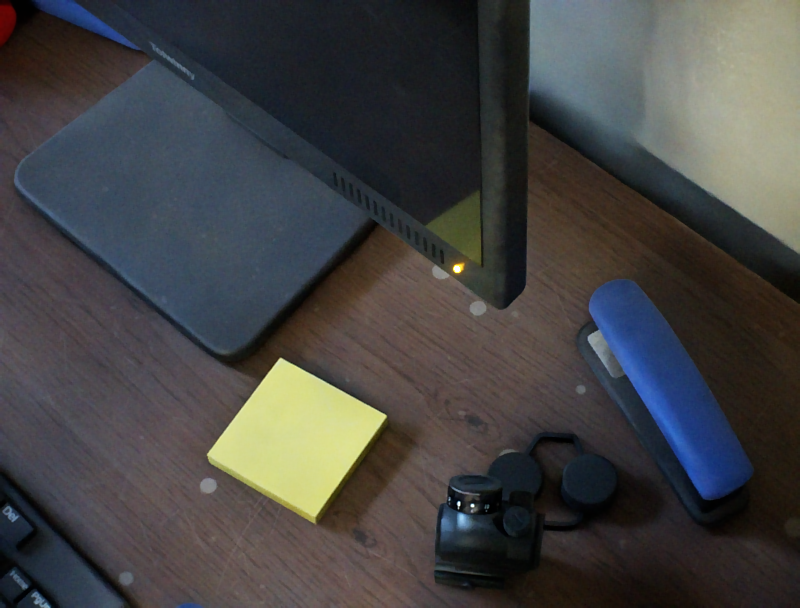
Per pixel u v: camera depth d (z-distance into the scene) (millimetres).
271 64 888
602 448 985
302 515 970
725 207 1124
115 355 1035
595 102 1152
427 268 1057
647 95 1101
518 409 1002
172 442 1002
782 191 1063
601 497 956
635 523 959
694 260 1050
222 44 915
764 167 1060
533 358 1019
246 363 1028
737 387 1001
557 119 1203
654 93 1093
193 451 998
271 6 842
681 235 1060
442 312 1040
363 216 1063
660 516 960
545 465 981
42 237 1085
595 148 1193
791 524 953
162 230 1065
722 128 1065
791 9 936
